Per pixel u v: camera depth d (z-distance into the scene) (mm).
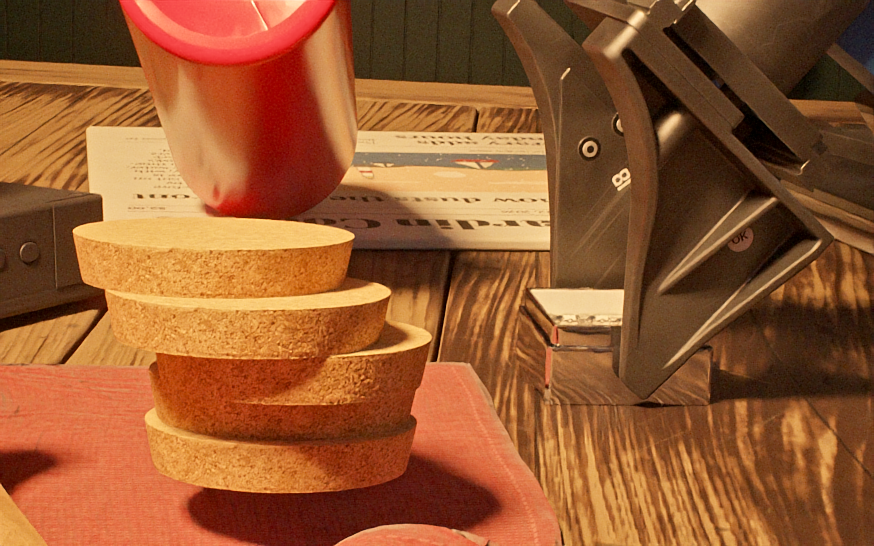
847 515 616
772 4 694
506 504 607
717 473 648
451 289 864
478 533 584
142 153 1087
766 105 691
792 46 700
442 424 679
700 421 699
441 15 6037
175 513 591
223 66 745
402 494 613
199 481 557
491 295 854
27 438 650
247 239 554
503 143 1163
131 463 631
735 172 691
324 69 792
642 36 652
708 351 712
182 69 758
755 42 695
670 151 671
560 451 662
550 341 710
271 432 552
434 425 678
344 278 566
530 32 739
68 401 688
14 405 681
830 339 810
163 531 577
